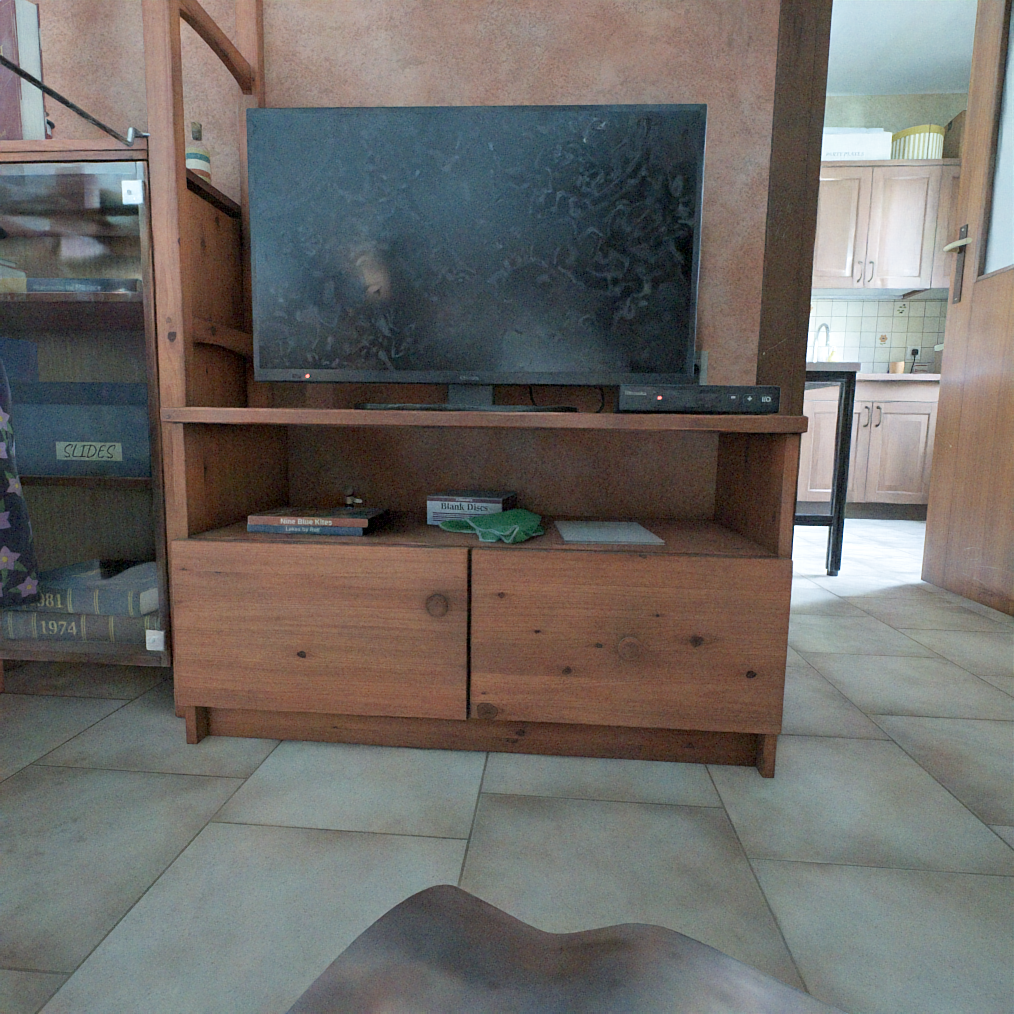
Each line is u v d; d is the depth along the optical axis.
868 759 0.983
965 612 1.837
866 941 0.625
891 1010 0.550
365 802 0.845
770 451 0.923
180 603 0.942
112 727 1.044
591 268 1.021
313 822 0.800
